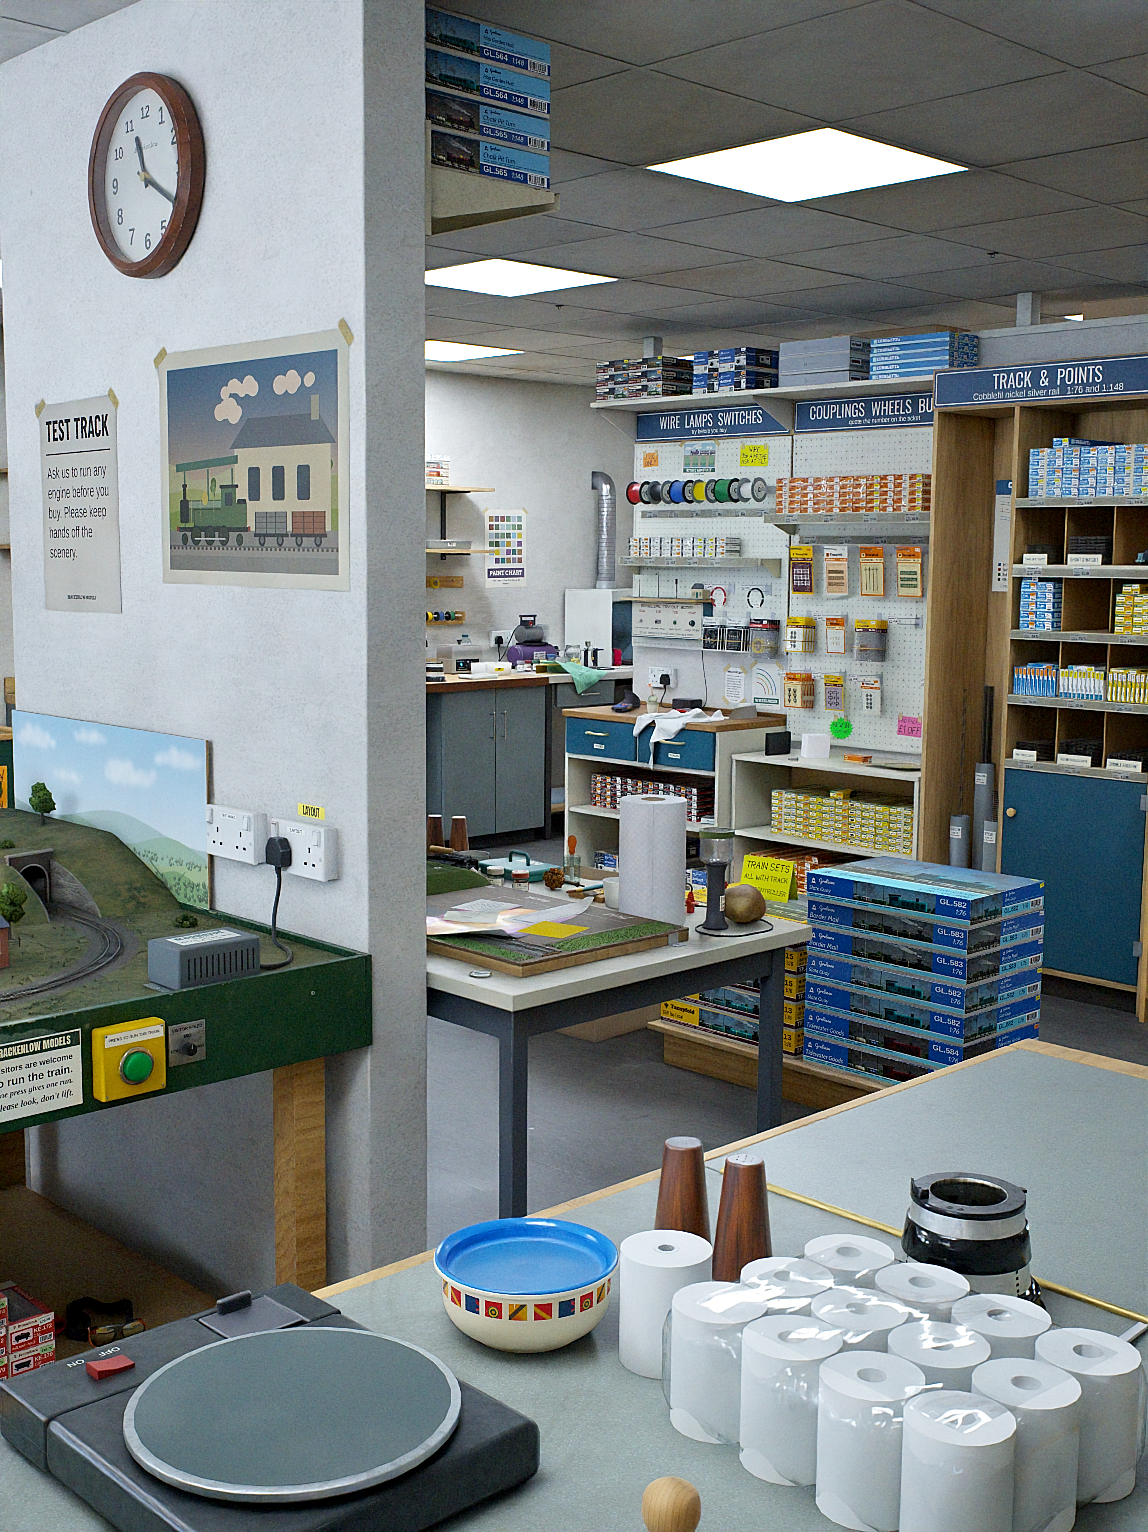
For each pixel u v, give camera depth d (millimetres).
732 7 2931
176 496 2965
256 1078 2932
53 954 2682
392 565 2626
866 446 6507
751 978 3077
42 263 3251
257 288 2739
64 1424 1009
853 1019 4448
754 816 6787
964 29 3032
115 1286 2961
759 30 3059
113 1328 2732
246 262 2755
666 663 7392
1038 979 4426
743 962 3057
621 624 9712
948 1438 923
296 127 2628
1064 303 6279
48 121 3190
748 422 6912
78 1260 3068
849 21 3003
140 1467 961
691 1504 877
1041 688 5682
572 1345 1201
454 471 8921
